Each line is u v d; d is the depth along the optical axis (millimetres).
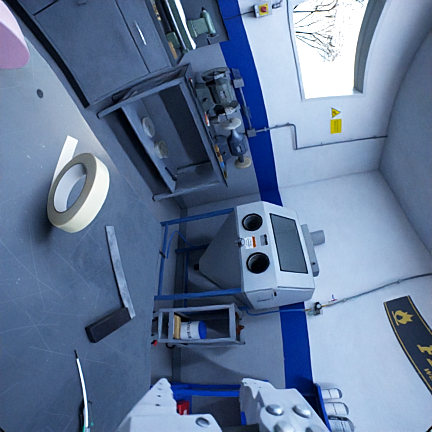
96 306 255
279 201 2710
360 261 1921
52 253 205
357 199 2363
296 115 2022
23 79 183
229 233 1950
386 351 1331
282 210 2039
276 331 1808
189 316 2143
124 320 287
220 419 1382
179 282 2419
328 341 1570
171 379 1720
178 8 1010
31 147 189
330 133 2153
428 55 1337
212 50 1531
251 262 1735
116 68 1158
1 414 129
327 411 1144
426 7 1226
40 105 201
